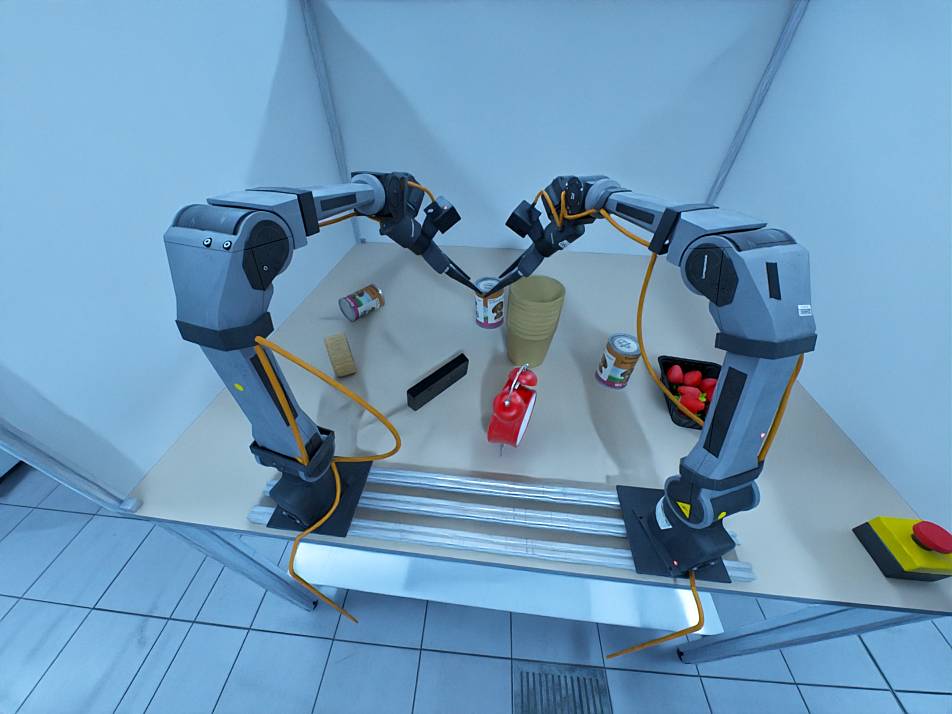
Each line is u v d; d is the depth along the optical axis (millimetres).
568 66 922
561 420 663
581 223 553
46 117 406
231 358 301
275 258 299
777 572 458
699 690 962
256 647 1035
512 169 1116
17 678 965
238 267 268
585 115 993
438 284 1086
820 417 668
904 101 570
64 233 435
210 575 1185
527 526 505
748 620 1088
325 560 1026
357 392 719
